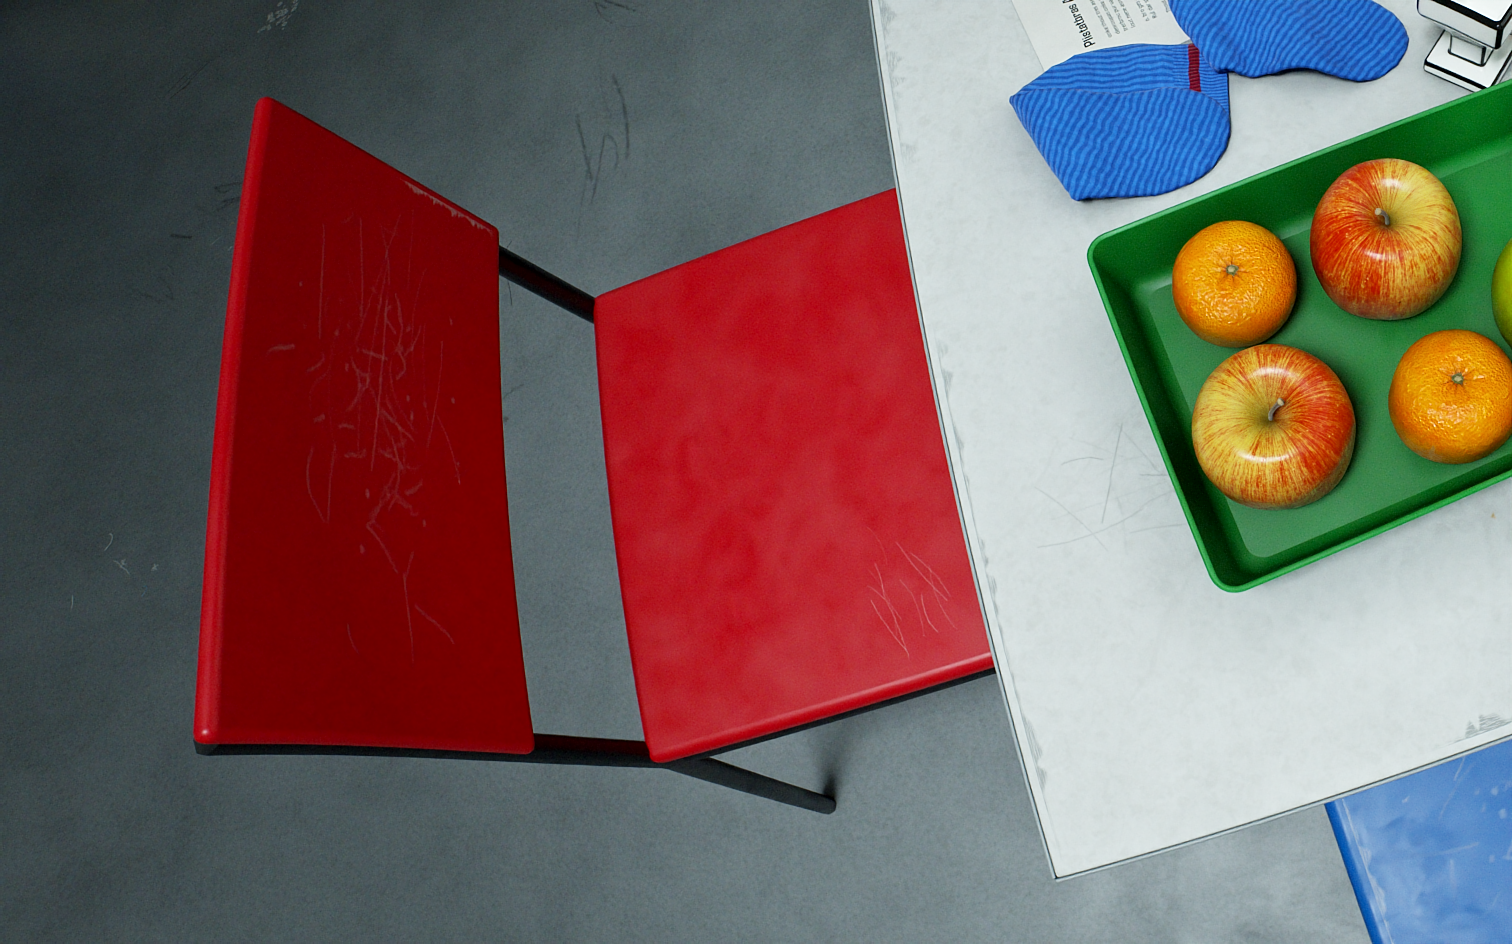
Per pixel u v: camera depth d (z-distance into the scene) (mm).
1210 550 516
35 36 1671
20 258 1474
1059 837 499
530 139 1540
